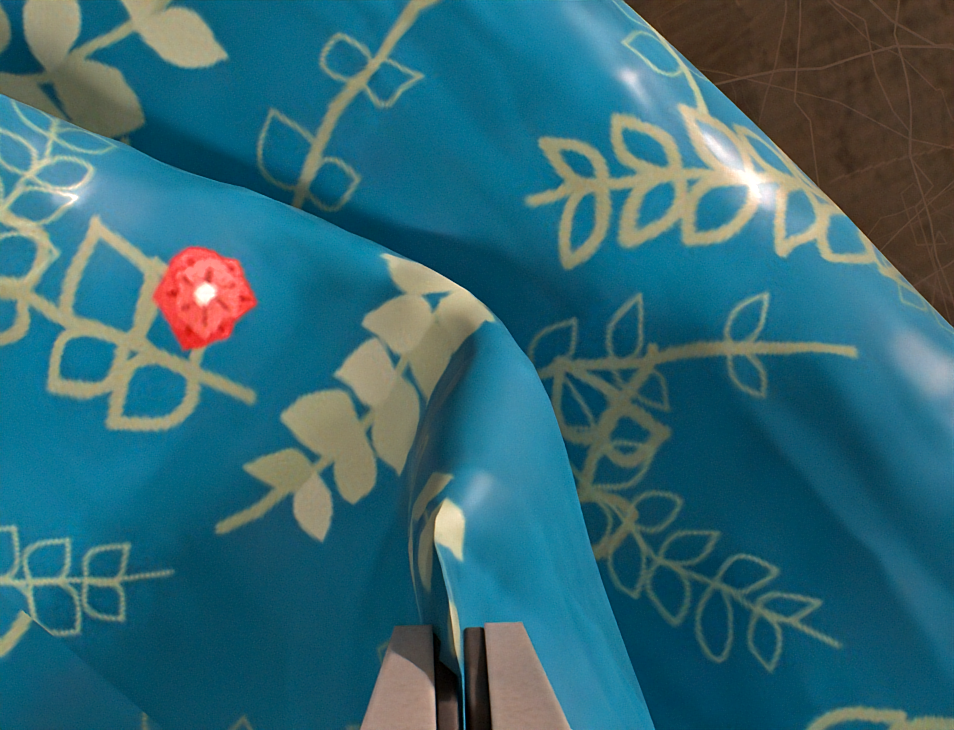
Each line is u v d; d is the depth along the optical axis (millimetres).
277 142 327
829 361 318
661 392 320
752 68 364
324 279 315
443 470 275
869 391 317
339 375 313
